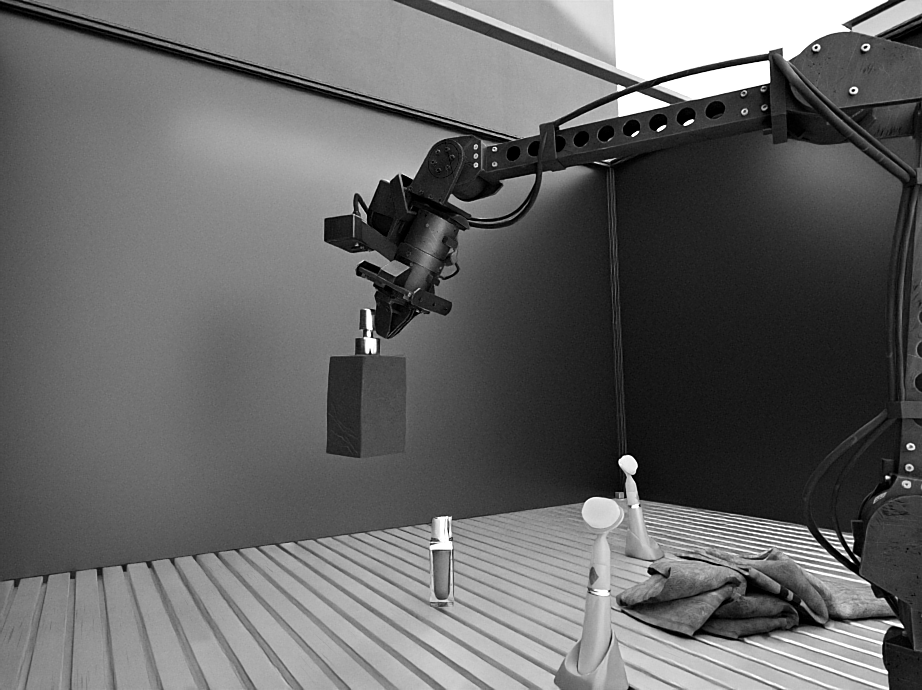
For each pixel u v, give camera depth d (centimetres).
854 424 126.1
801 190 137.5
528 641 71.1
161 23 140.1
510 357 161.2
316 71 159.3
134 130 117.8
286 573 102.2
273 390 127.2
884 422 49.5
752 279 146.8
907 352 49.5
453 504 147.6
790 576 75.0
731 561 80.4
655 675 62.0
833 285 130.8
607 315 182.3
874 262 124.1
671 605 75.1
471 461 151.5
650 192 174.8
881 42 49.9
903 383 48.7
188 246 121.0
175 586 95.8
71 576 120.9
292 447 128.1
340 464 133.4
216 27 146.7
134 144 117.5
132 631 76.5
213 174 124.9
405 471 141.6
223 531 119.3
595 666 59.0
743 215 149.6
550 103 202.8
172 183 120.5
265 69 131.4
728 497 149.9
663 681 61.1
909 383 49.3
